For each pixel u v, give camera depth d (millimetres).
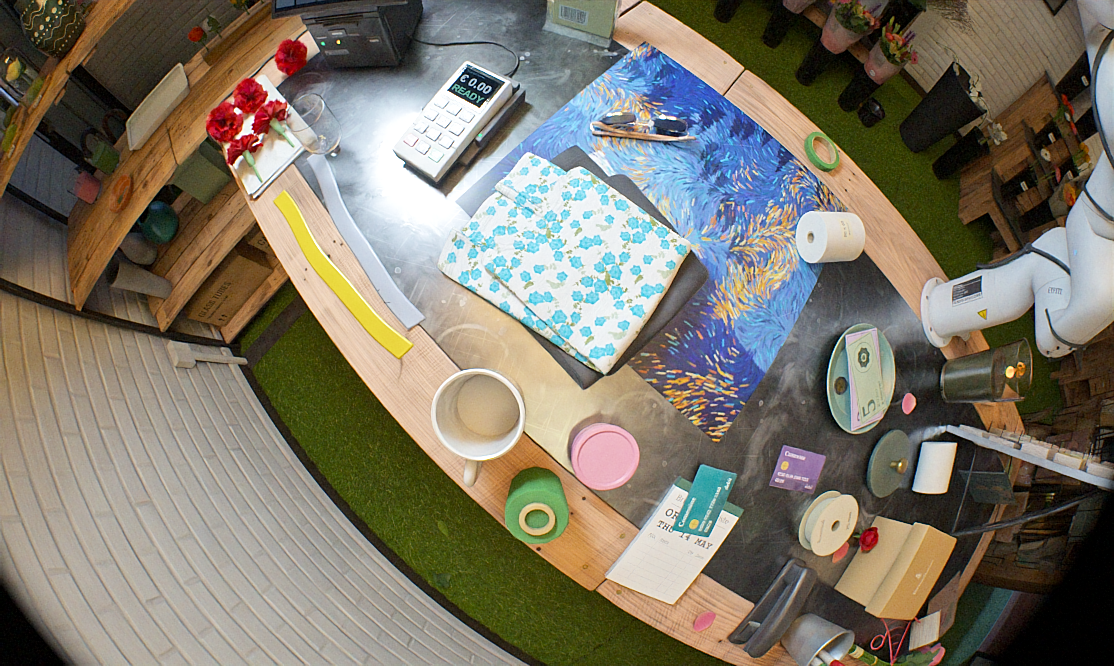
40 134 528
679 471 350
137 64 1284
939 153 1608
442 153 449
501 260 403
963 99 1058
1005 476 166
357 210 463
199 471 603
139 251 807
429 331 410
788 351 395
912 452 318
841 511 284
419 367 395
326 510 930
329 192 472
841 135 1613
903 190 1499
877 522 277
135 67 1282
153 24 1234
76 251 534
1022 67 848
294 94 540
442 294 425
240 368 1139
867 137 1614
